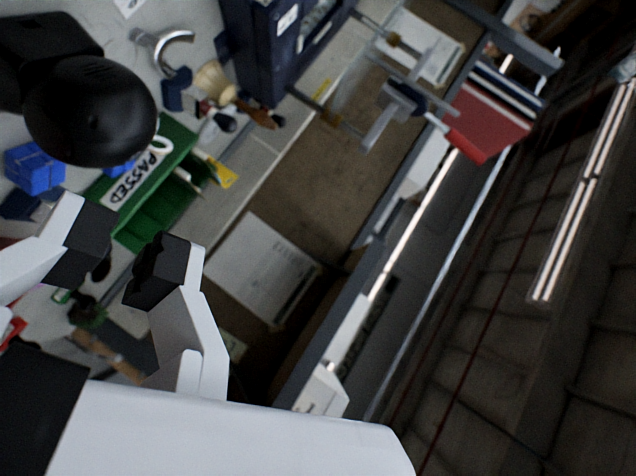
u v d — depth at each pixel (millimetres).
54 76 288
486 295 5228
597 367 2998
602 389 2847
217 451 74
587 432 2750
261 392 822
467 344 4908
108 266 678
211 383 90
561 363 3117
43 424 57
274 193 1045
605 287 3368
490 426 3530
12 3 307
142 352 871
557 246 2976
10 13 310
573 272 3404
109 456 61
